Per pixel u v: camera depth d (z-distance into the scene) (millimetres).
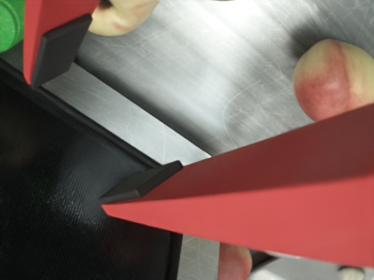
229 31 369
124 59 400
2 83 313
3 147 301
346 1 332
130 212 84
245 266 534
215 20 363
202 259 350
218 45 380
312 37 362
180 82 413
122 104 395
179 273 323
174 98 427
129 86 422
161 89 421
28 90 341
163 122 450
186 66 399
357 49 325
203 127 450
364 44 359
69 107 345
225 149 468
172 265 326
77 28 79
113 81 419
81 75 378
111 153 358
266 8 349
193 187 59
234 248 538
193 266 338
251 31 366
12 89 318
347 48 321
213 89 415
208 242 367
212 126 447
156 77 411
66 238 279
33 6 66
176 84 415
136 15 299
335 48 318
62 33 77
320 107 327
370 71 317
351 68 313
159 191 73
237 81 405
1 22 263
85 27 82
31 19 71
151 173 88
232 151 68
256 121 437
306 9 344
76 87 364
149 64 402
